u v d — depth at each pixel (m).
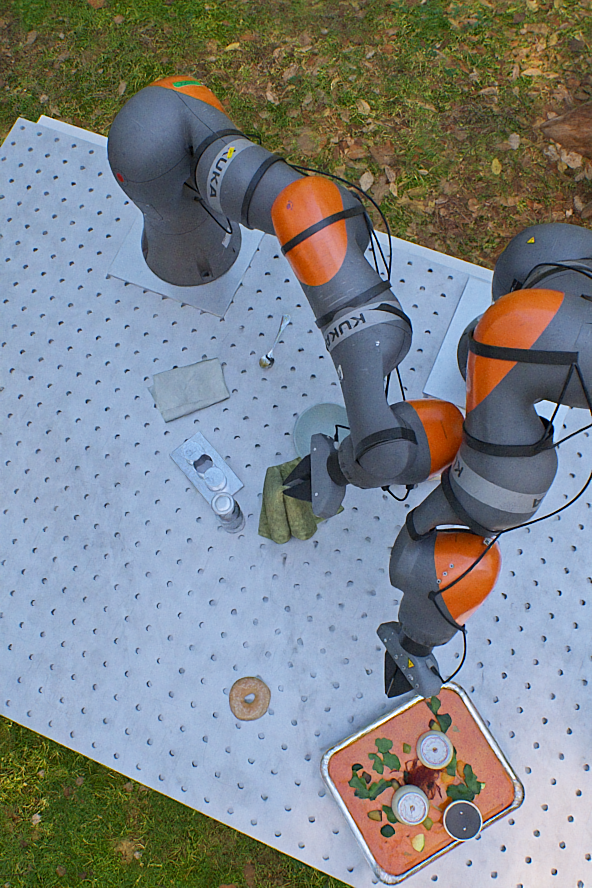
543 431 1.003
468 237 2.684
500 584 1.532
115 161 1.383
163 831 2.205
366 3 2.988
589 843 1.397
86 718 1.499
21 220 1.820
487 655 1.496
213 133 1.296
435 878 1.404
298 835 1.424
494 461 0.986
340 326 1.157
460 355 1.641
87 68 2.968
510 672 1.485
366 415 1.105
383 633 1.285
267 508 1.434
